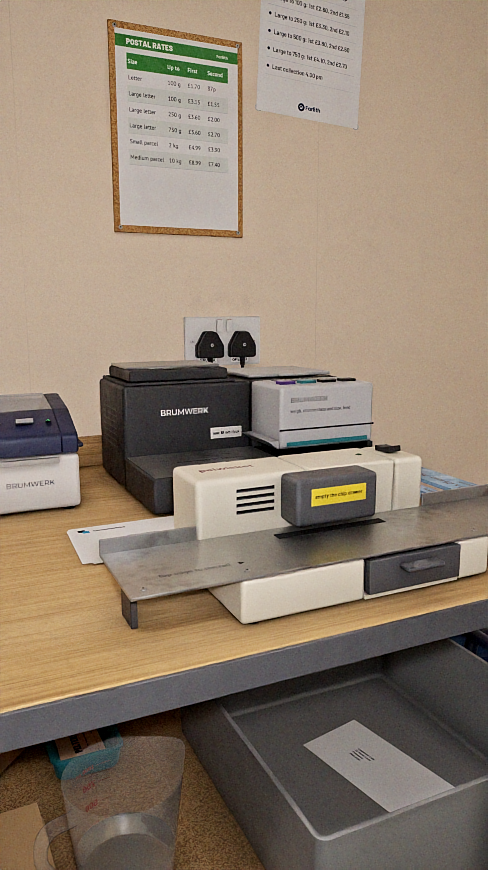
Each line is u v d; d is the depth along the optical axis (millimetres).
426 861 729
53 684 459
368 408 981
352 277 1295
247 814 832
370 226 1293
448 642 1057
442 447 1461
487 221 1411
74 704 444
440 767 977
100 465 1114
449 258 1385
